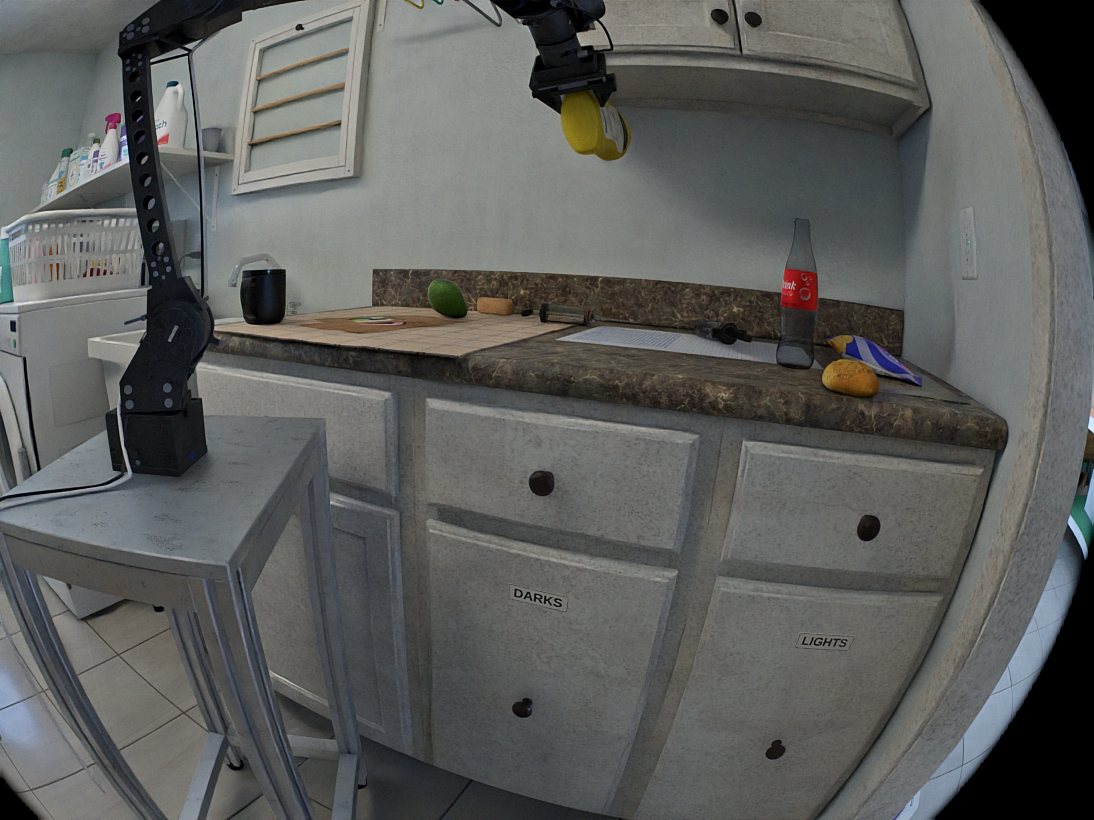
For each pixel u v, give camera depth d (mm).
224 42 1649
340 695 857
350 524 844
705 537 636
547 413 690
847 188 965
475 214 1351
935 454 489
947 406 492
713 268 1137
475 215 1351
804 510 559
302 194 1571
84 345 1287
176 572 378
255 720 413
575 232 1255
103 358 1195
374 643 877
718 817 653
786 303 697
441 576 786
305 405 842
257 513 473
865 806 418
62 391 1225
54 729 761
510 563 734
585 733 732
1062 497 283
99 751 422
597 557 695
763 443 578
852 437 540
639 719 697
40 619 402
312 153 1526
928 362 777
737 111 1021
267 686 433
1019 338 393
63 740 741
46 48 1720
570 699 732
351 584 880
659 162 1143
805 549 563
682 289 1157
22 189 1988
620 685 694
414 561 829
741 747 624
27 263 1121
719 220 1112
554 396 691
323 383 826
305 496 779
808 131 978
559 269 1287
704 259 1142
